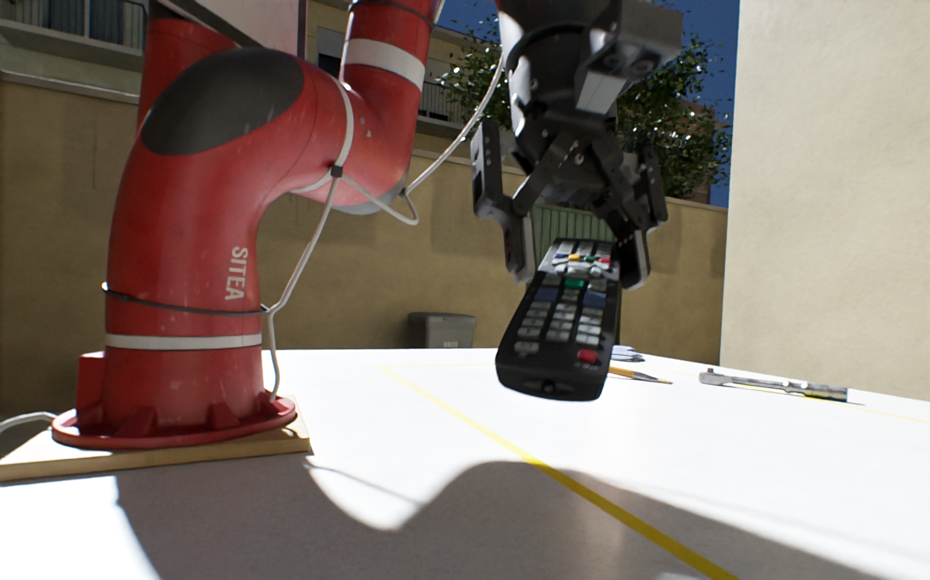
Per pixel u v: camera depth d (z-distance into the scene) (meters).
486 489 0.394
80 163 3.353
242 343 0.493
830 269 1.249
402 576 0.267
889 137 1.139
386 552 0.291
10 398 3.246
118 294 0.438
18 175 3.210
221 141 0.425
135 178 0.420
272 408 0.514
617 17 0.253
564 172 0.324
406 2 0.605
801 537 0.334
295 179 0.494
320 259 4.106
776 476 0.456
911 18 1.106
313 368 0.982
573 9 0.327
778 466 0.486
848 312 1.209
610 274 0.304
